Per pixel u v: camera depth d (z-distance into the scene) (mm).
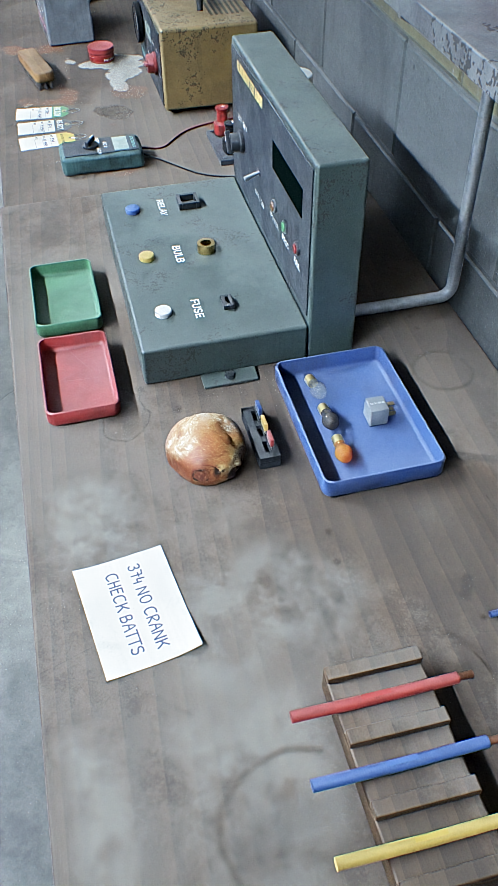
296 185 1114
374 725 787
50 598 939
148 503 1037
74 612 926
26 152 1818
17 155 1809
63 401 1168
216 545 990
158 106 1978
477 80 646
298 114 1123
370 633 903
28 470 1079
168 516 1022
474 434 1117
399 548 984
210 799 779
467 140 1182
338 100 1668
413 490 1048
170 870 736
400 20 1327
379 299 1335
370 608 925
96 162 1727
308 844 750
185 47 1838
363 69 1514
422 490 1047
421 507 1028
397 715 804
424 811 740
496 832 728
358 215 1083
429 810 741
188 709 843
